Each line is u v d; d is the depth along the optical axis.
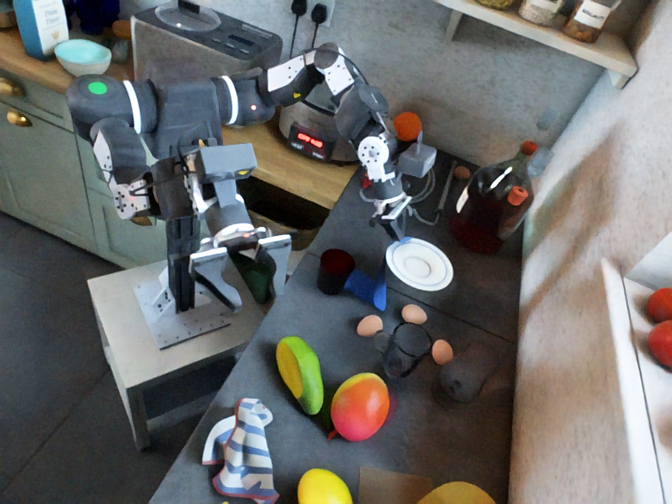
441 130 1.575
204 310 1.400
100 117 0.793
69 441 1.486
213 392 1.580
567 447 0.690
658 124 0.843
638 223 0.765
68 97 0.782
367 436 0.758
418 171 0.778
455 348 1.000
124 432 1.547
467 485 0.598
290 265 1.625
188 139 0.922
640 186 0.812
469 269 1.198
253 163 0.557
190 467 0.705
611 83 1.187
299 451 0.763
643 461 0.502
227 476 0.677
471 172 1.557
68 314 1.798
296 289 1.007
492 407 0.916
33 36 1.339
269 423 0.784
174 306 1.336
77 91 0.780
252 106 0.956
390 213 0.857
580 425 0.682
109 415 1.573
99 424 1.545
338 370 0.890
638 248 0.733
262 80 0.948
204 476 0.701
